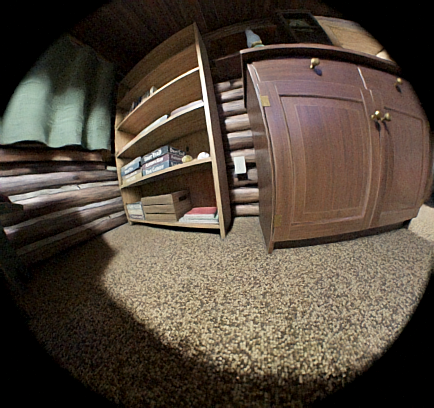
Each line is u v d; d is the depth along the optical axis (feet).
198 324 0.460
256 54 0.496
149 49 1.267
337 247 0.785
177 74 1.542
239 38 0.847
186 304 0.633
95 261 0.993
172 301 0.653
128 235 2.067
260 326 0.390
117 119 1.987
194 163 1.562
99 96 1.220
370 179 0.457
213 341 0.337
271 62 0.516
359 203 0.569
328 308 0.305
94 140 1.551
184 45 1.102
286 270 0.820
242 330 0.390
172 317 0.502
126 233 2.185
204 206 2.656
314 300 0.415
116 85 1.685
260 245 1.372
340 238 0.839
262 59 0.529
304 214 0.855
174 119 1.507
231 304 0.613
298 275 0.705
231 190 2.493
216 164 1.458
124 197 2.603
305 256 0.899
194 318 0.508
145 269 1.042
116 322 0.338
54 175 0.855
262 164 1.322
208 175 2.419
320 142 0.627
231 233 1.885
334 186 0.671
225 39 0.892
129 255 1.303
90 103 1.133
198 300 0.676
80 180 1.497
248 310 0.534
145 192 3.274
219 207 1.609
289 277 0.725
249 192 2.325
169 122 1.562
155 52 1.093
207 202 2.602
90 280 0.634
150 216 2.260
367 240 0.585
